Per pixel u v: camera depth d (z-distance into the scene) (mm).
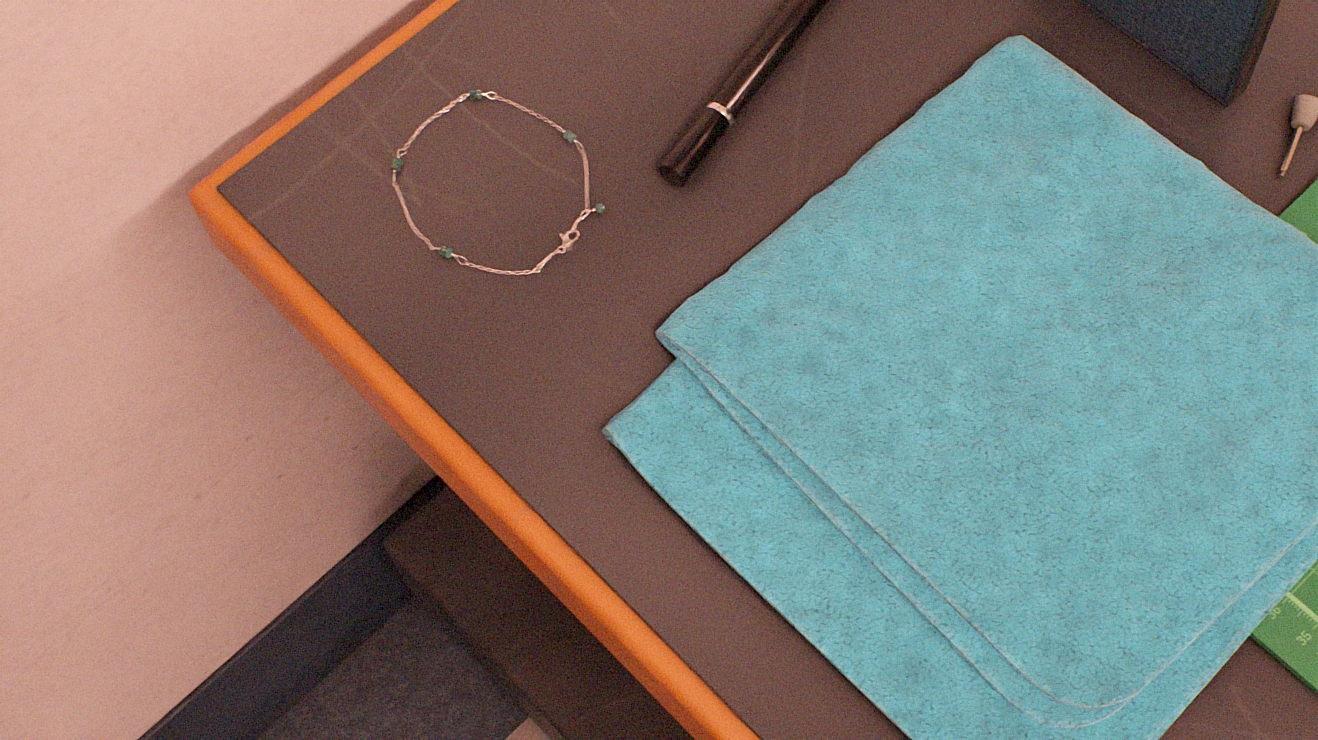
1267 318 524
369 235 567
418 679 1023
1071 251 540
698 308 541
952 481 510
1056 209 546
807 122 576
